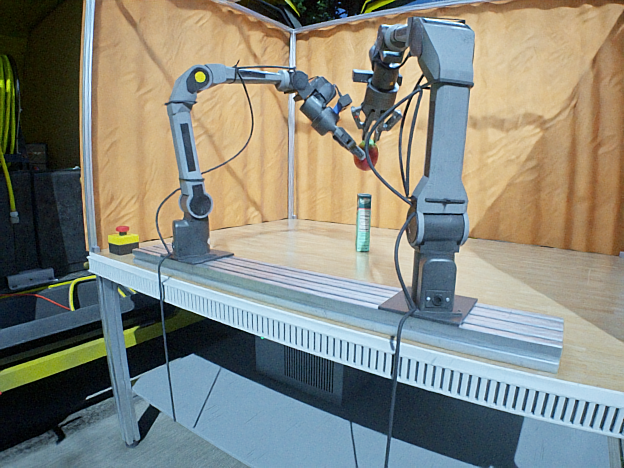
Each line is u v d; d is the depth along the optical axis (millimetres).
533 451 928
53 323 1154
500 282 875
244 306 714
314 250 1201
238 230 1554
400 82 926
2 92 1178
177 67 1318
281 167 1867
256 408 1159
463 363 504
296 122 1866
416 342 565
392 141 1612
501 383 458
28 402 1407
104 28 1052
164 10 1219
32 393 1476
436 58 497
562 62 1191
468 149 1432
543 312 677
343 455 957
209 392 1235
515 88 1302
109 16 1059
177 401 1171
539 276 926
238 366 1417
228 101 1545
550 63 1222
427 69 516
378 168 1663
